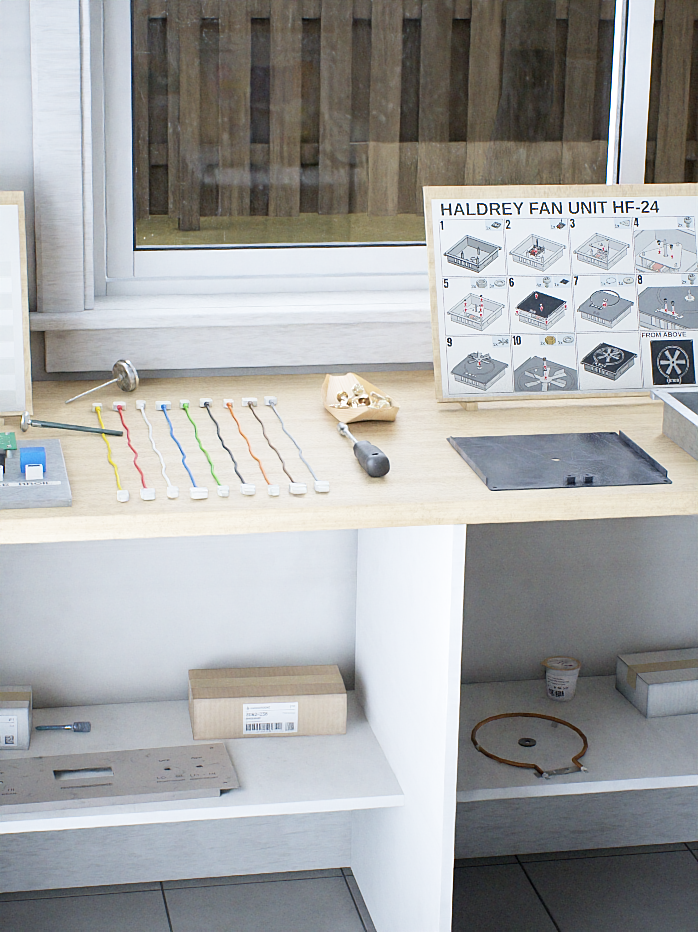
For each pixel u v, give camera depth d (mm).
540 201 3112
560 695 3379
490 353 3074
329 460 2787
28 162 3074
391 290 3336
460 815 3511
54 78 3032
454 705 2760
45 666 3303
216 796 3021
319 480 2670
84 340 3153
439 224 3079
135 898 3377
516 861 3527
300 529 2594
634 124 3350
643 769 3142
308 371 3248
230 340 3196
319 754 3171
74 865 3398
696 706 3345
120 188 3220
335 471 2739
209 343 3191
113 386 3145
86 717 3288
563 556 3422
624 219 3134
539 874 3483
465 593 3407
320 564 3344
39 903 3355
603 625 3472
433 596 2810
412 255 3341
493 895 3411
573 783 3091
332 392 3064
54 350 3148
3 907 3340
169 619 3321
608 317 3114
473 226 3089
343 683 3261
